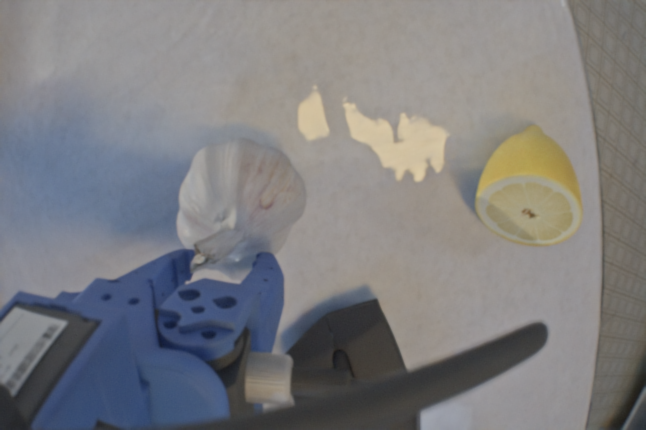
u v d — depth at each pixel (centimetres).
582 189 21.2
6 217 20.7
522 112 19.9
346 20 18.6
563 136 20.3
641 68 87.9
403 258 21.9
